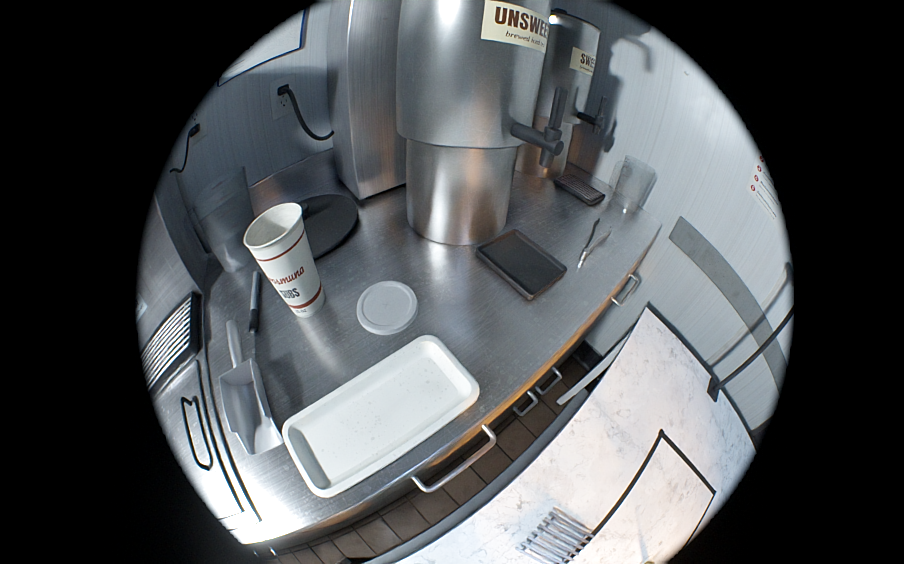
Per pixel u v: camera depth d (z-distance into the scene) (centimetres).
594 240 54.3
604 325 113.5
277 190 51.7
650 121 53.0
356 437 26.9
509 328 38.6
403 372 32.9
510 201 60.2
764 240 33.7
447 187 39.7
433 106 28.4
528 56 22.9
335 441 26.1
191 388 22.7
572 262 48.8
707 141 39.1
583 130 75.3
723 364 62.6
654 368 52.5
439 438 28.4
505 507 34.6
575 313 41.2
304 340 34.2
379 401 30.1
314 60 33.4
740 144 27.1
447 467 99.1
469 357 35.3
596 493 35.3
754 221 35.6
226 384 24.4
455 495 91.1
